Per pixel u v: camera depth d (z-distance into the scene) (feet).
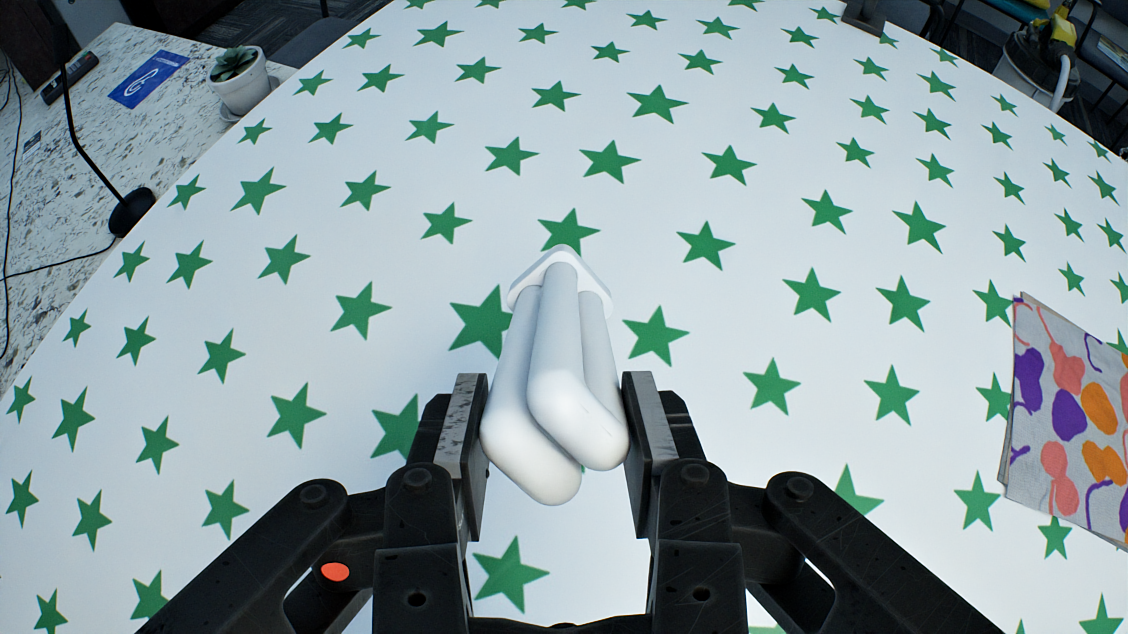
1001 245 1.418
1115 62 4.968
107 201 2.153
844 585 0.234
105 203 2.147
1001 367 1.210
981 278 1.354
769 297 1.321
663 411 0.378
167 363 1.231
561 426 0.346
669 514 0.280
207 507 1.049
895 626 0.202
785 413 1.172
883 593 0.215
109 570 0.944
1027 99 1.857
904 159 1.588
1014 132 1.718
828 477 1.095
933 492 1.060
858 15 2.001
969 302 1.312
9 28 2.439
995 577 0.942
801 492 0.283
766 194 1.489
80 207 2.149
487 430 0.358
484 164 1.544
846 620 0.233
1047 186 1.570
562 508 1.079
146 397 1.180
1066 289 1.337
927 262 1.379
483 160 1.553
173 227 1.469
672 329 1.279
